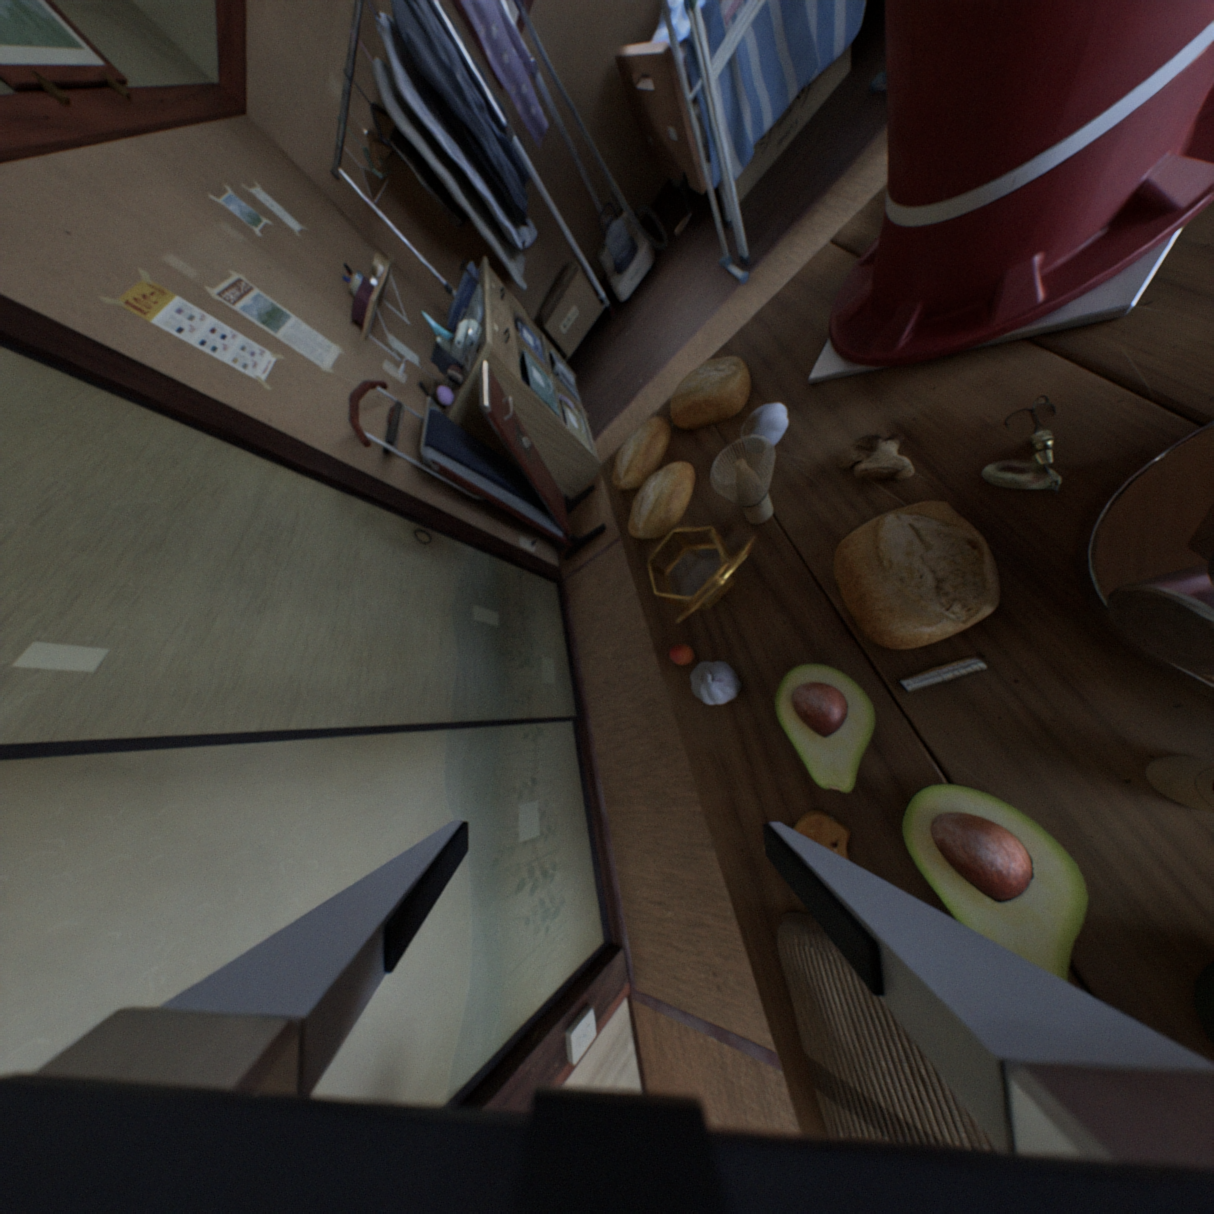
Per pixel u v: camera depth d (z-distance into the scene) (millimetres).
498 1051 689
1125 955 151
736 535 346
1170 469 160
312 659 713
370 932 52
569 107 1349
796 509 307
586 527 1650
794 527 304
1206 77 154
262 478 796
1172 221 178
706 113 1108
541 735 1178
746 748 291
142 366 689
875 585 220
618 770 1157
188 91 1135
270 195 1259
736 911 269
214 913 498
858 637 251
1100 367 195
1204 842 144
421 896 63
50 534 515
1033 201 183
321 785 657
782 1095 665
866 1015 182
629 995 943
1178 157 173
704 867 873
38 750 431
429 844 76
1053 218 188
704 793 309
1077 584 184
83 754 462
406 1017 607
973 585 190
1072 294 200
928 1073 163
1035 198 182
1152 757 157
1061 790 173
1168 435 173
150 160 927
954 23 143
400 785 765
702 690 298
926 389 255
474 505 1406
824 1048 194
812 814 241
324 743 690
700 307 1393
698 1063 783
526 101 1283
